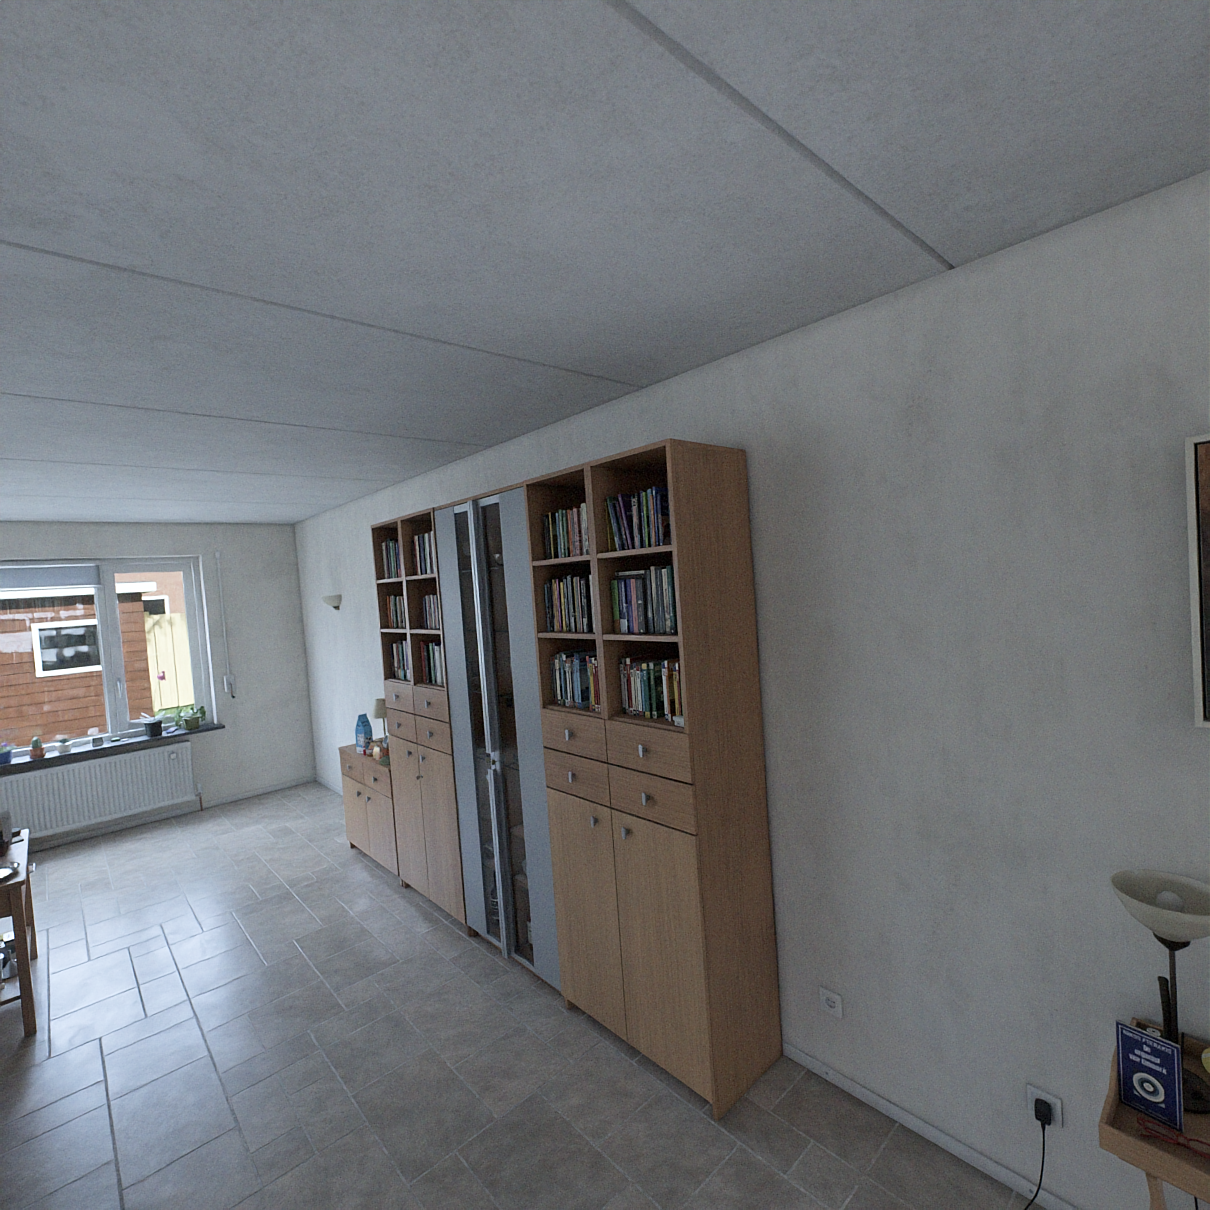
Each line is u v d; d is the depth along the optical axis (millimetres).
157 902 3932
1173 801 1475
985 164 1279
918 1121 1980
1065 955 1661
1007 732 1722
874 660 1983
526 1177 1930
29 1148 2164
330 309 1715
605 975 2435
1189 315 1392
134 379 2126
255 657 6039
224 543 5881
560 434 3060
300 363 2087
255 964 3178
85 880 4337
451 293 1672
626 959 2334
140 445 2966
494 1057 2434
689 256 1565
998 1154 1822
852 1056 2147
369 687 5146
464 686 3105
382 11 852
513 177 1217
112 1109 2309
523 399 2662
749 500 2283
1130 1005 1566
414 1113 2197
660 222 1406
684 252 1544
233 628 5918
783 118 1108
